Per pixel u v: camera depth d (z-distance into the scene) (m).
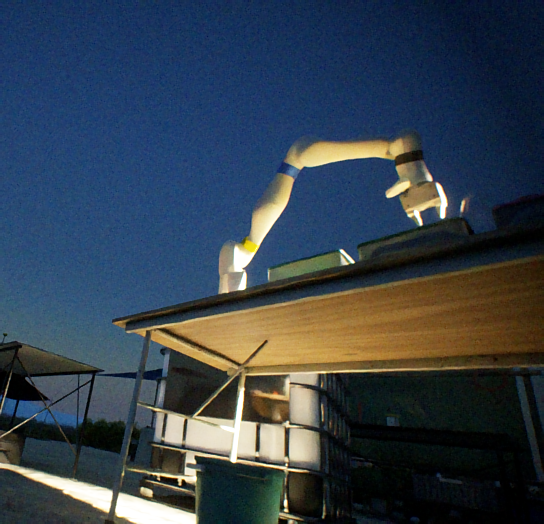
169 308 1.266
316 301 1.005
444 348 1.135
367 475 2.982
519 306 0.844
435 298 0.879
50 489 1.859
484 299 0.844
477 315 0.915
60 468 3.210
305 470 1.797
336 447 2.188
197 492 1.175
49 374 3.207
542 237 0.629
